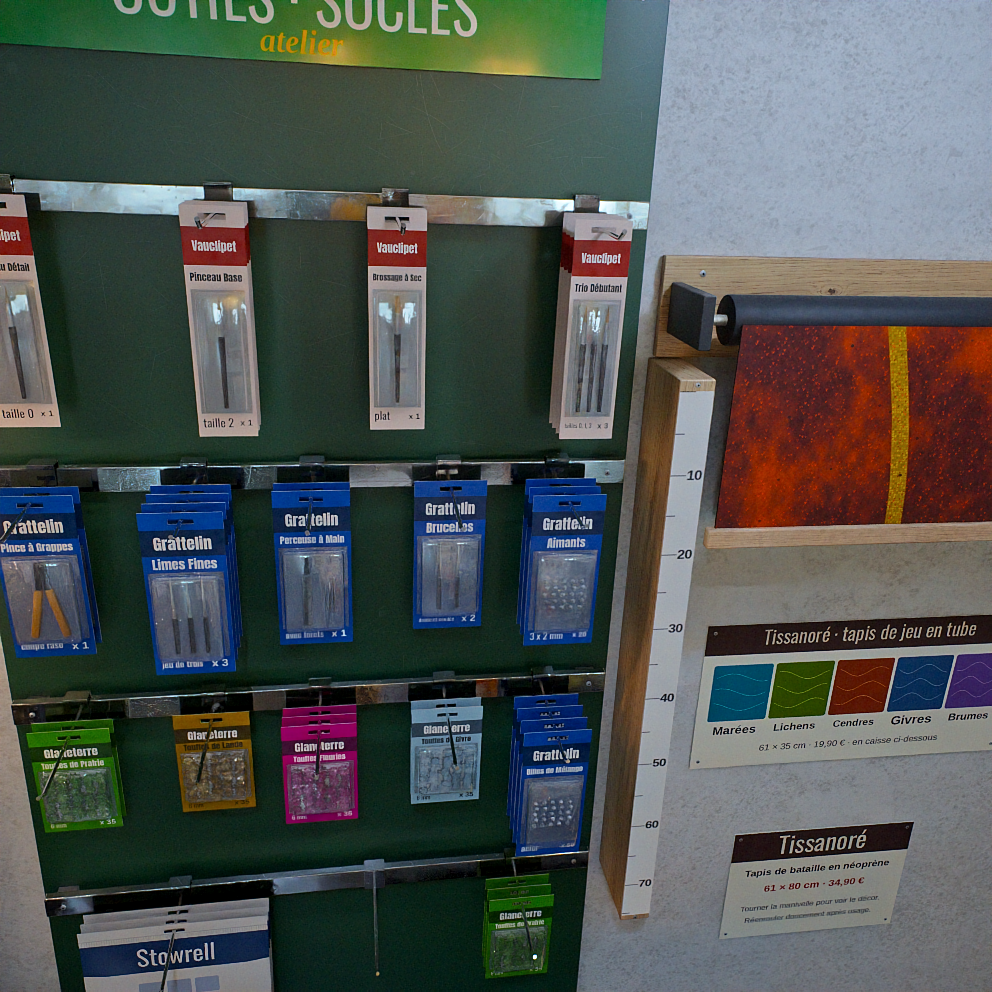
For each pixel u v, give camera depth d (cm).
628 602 119.6
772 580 124.4
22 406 94.9
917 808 143.9
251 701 113.5
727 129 101.8
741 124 101.9
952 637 132.1
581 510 102.8
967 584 129.7
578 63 95.0
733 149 102.7
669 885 141.7
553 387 103.1
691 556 107.3
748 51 99.2
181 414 102.2
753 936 148.5
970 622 131.7
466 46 92.8
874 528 108.3
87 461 102.5
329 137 94.3
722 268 106.0
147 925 118.9
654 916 143.6
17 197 87.2
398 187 94.9
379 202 94.6
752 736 133.1
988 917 155.4
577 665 122.5
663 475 105.1
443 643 118.1
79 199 90.2
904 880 149.2
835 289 109.1
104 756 108.5
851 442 104.2
